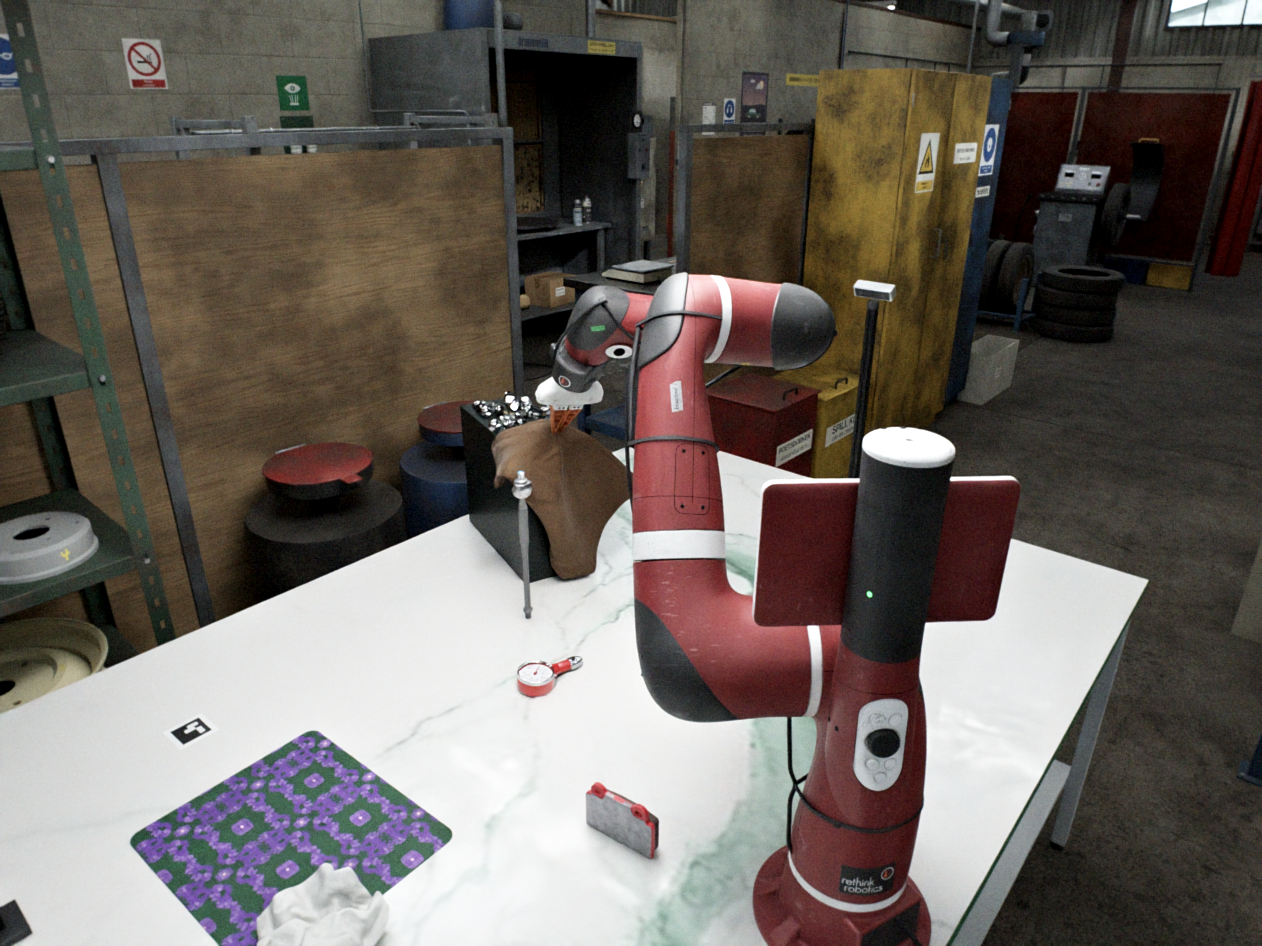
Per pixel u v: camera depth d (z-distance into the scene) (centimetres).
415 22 563.3
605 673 143.8
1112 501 380.6
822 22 938.5
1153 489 392.8
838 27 965.8
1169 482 400.3
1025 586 170.1
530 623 157.6
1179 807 211.8
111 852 107.8
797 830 94.7
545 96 618.2
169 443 201.3
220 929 97.6
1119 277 629.6
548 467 160.8
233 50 481.7
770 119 911.0
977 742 127.9
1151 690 255.6
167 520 206.7
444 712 134.2
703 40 795.4
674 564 91.4
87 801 115.8
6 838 109.5
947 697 137.9
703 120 825.9
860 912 91.5
